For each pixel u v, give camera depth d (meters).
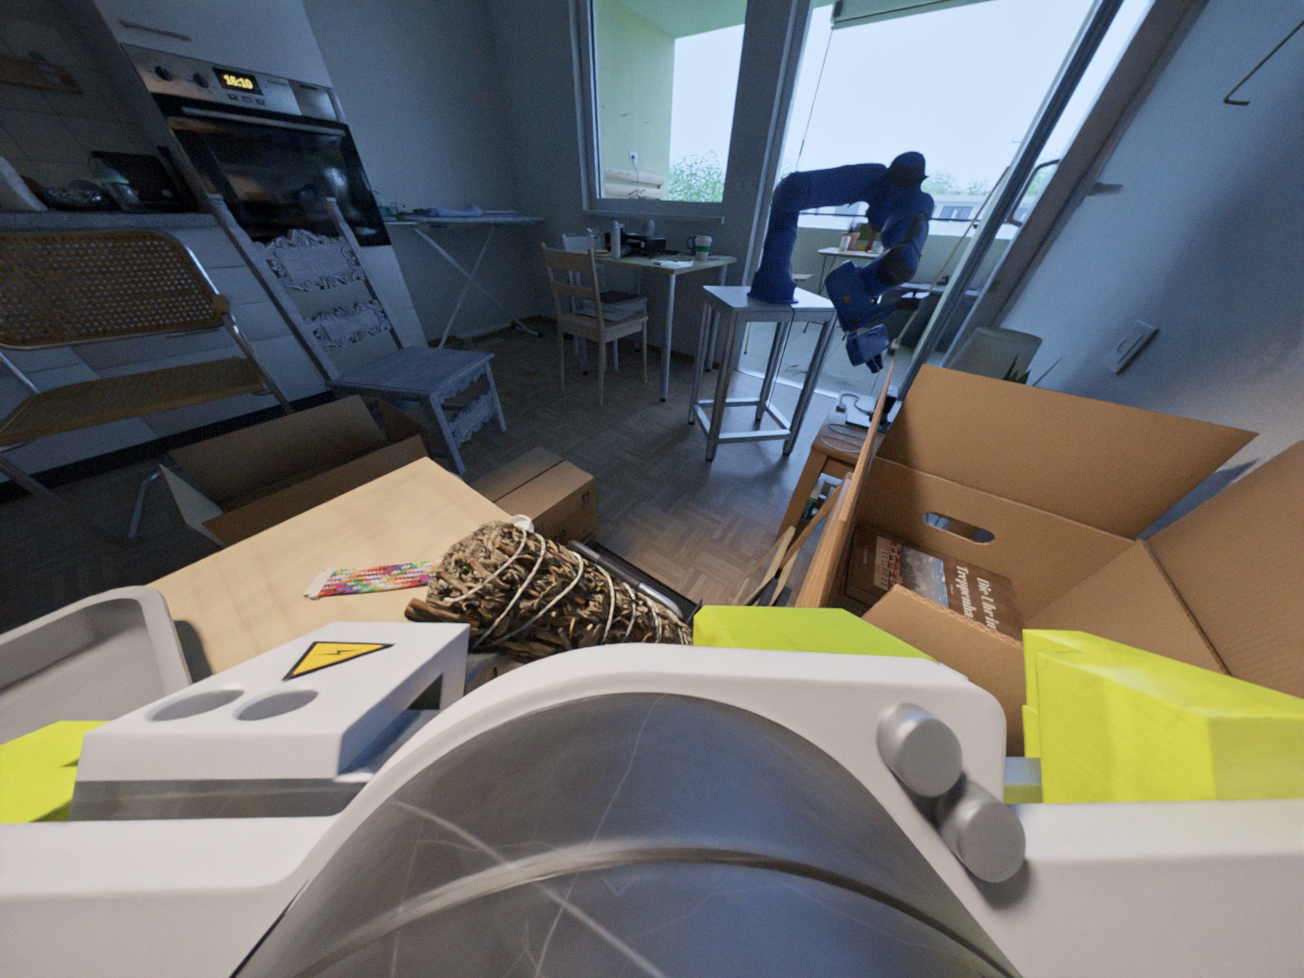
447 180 2.433
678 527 1.295
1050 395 0.430
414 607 0.068
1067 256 1.115
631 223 2.424
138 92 1.240
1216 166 0.637
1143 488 0.417
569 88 2.225
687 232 2.231
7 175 1.064
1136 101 0.645
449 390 1.358
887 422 0.972
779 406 2.133
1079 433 0.429
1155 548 0.415
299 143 1.477
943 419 0.502
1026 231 0.805
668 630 0.110
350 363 1.914
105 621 0.235
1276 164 0.516
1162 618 0.370
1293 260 0.433
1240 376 0.433
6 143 1.280
